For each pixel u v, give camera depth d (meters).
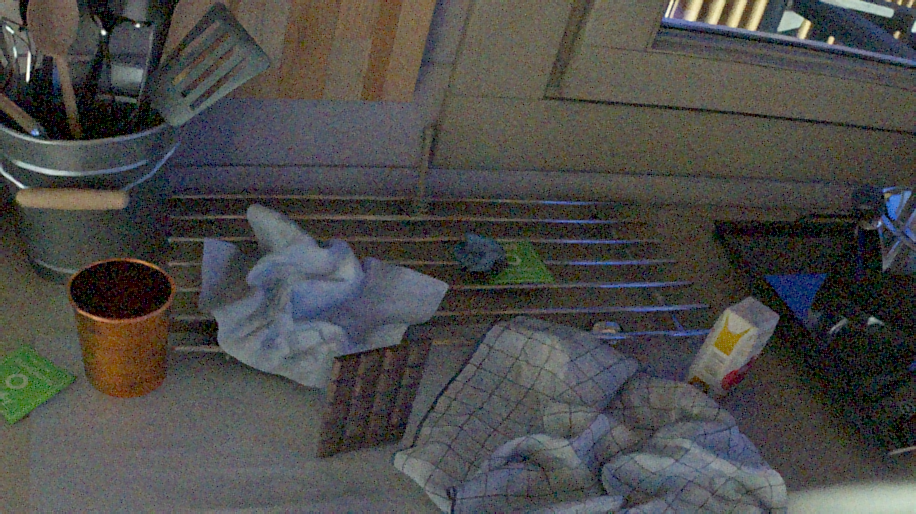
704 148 1.018
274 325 0.703
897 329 0.832
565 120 0.941
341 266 0.745
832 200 1.171
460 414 0.708
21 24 0.685
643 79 0.905
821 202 1.168
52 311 0.723
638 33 0.862
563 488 0.667
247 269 0.764
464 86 0.880
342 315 0.764
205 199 0.885
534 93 0.907
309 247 0.712
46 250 0.722
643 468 0.657
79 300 0.639
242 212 0.902
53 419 0.624
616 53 0.873
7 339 0.683
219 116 0.853
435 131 0.920
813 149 1.065
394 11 0.791
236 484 0.613
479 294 0.860
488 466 0.639
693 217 1.068
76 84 0.756
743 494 0.677
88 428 0.625
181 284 0.789
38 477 0.574
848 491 0.712
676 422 0.695
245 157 0.895
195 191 0.906
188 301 0.772
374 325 0.762
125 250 0.747
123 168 0.671
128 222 0.723
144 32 0.766
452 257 0.903
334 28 0.789
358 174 0.946
